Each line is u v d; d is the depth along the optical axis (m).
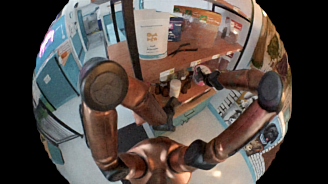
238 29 0.580
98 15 3.790
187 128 1.569
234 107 1.203
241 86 0.254
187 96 0.842
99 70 0.136
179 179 0.364
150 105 0.276
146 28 0.369
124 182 0.992
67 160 0.921
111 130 0.203
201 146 0.292
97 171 1.019
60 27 1.017
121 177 0.264
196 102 1.183
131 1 0.159
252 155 0.919
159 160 0.425
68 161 0.918
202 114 1.715
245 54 0.799
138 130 1.536
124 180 1.015
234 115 1.238
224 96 1.357
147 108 0.265
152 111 0.286
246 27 0.604
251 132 0.158
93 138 0.175
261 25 0.390
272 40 0.354
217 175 1.034
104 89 0.151
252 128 0.158
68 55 1.624
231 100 1.250
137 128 1.555
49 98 1.272
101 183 0.883
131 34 0.232
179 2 1.213
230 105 1.293
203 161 0.267
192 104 1.166
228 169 1.060
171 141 0.500
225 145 0.216
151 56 0.471
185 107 1.143
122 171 0.258
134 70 0.327
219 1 0.254
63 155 0.948
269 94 0.124
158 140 0.499
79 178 0.762
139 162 0.372
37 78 0.647
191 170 0.326
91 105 0.144
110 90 0.160
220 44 0.662
